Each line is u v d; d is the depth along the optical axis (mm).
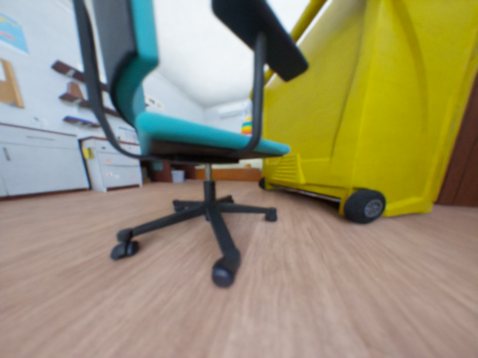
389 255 306
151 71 174
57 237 396
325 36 524
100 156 1122
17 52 1024
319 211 620
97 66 257
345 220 512
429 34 393
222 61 1883
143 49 150
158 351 147
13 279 245
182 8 1258
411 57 416
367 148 443
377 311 187
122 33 142
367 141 437
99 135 1519
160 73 2112
